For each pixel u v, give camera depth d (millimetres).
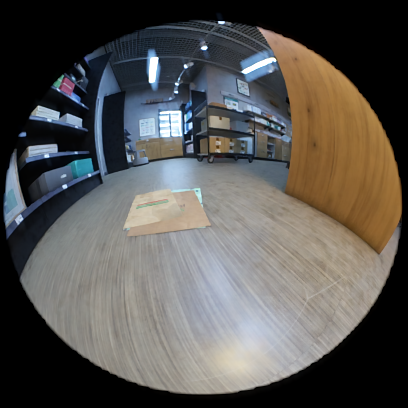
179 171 998
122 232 245
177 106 3108
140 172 1244
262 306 95
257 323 73
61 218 292
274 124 3125
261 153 2779
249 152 2723
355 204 138
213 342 57
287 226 243
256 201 381
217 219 293
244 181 624
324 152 215
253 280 137
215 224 274
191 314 96
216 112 1263
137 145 2998
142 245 210
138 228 259
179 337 63
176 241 225
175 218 299
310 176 310
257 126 2956
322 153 225
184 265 172
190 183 606
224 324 80
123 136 1790
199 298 118
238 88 1996
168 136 3658
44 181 169
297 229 227
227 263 172
